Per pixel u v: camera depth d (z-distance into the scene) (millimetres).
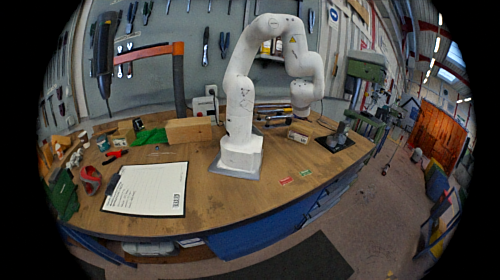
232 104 332
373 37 1250
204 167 414
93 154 309
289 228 658
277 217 442
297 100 418
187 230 219
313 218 787
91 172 212
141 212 213
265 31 261
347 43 1096
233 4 548
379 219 881
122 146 421
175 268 512
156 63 549
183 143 525
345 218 1012
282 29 273
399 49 1758
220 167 410
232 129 368
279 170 438
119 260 235
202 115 646
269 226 466
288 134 638
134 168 333
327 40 1011
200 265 602
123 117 581
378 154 2200
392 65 2216
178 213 248
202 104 626
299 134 603
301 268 627
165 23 448
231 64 391
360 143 676
